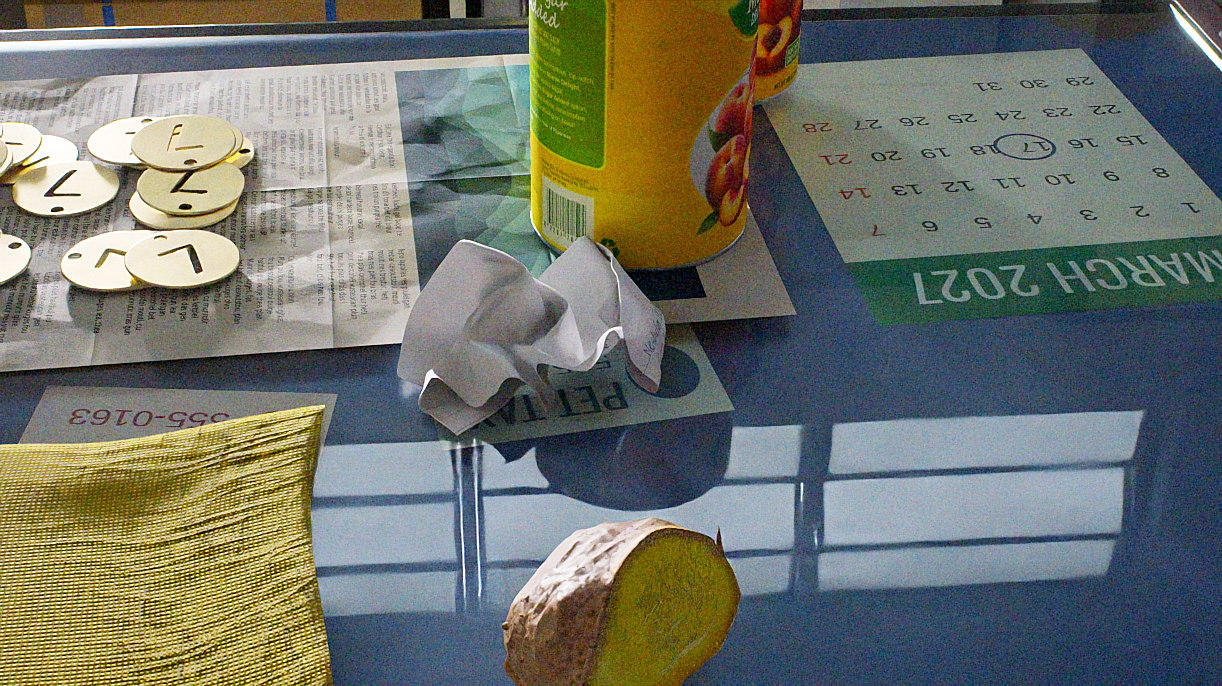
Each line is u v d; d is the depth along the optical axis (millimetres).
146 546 467
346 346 548
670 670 407
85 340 549
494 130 672
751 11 556
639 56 542
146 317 560
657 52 541
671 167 565
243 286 577
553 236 594
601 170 567
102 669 429
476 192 631
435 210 620
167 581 455
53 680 425
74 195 624
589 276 562
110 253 588
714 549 421
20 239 595
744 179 593
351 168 645
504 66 720
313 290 575
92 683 425
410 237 604
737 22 550
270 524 474
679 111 554
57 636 438
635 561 398
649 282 581
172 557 463
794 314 566
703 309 568
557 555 412
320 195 628
